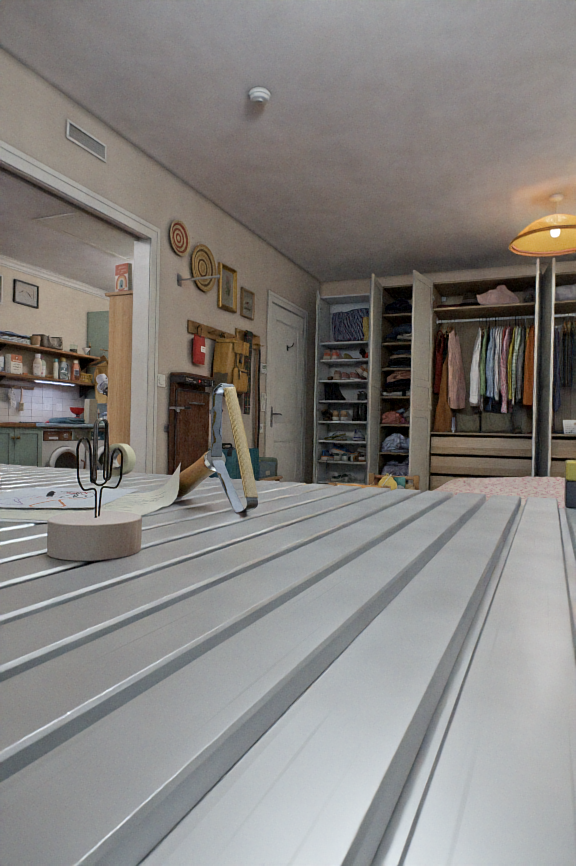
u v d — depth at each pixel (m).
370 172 3.808
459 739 0.157
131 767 0.141
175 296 3.954
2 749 0.147
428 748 0.174
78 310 6.937
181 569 0.339
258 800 0.129
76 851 0.112
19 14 2.412
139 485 0.822
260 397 5.233
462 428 5.527
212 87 2.898
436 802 0.130
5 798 0.128
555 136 3.300
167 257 3.858
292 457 5.985
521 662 0.211
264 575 0.329
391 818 0.142
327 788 0.134
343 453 6.187
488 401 5.900
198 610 0.263
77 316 6.924
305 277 6.201
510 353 5.311
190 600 0.278
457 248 5.328
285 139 3.400
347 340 6.262
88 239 5.261
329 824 0.122
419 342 5.286
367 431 5.508
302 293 6.130
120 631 0.234
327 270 6.149
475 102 2.979
